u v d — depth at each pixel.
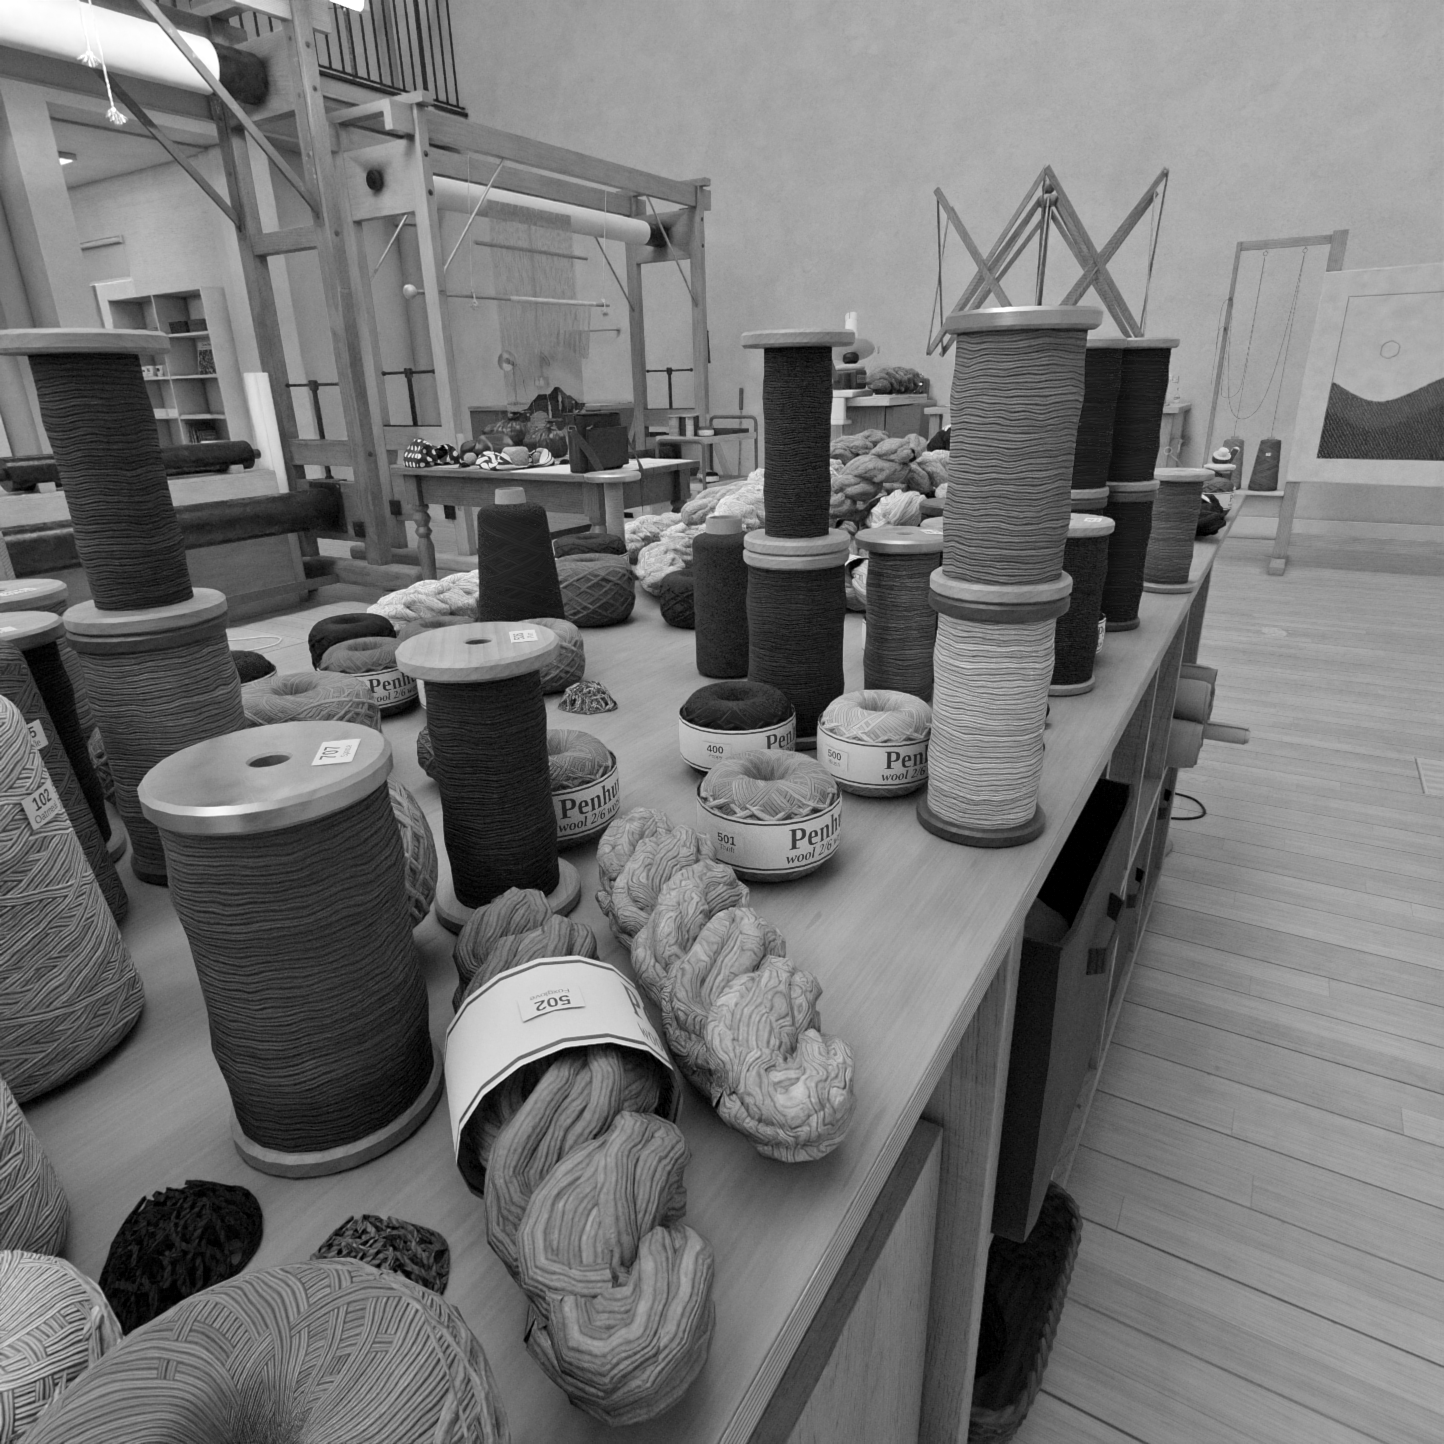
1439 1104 1.394
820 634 0.673
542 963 0.338
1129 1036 1.555
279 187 7.611
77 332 0.431
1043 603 0.500
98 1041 0.383
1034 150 6.040
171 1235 0.288
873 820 0.588
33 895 0.358
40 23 3.308
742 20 6.752
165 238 7.931
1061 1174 1.218
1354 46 5.080
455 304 9.020
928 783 0.583
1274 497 5.112
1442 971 1.700
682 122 7.235
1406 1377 1.019
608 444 3.384
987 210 6.298
